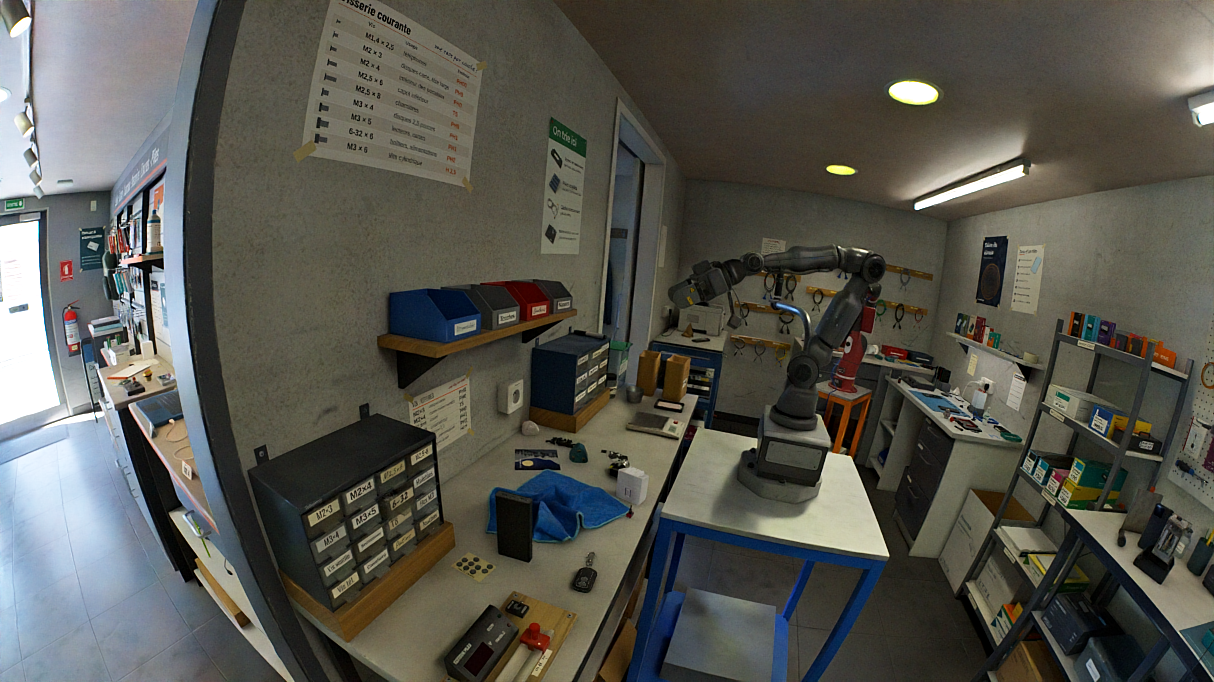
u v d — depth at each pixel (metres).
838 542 0.772
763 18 0.886
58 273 1.588
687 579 1.804
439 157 0.717
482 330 0.776
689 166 3.011
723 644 1.162
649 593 0.954
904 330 3.116
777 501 0.941
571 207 1.343
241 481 0.423
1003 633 1.016
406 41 0.543
